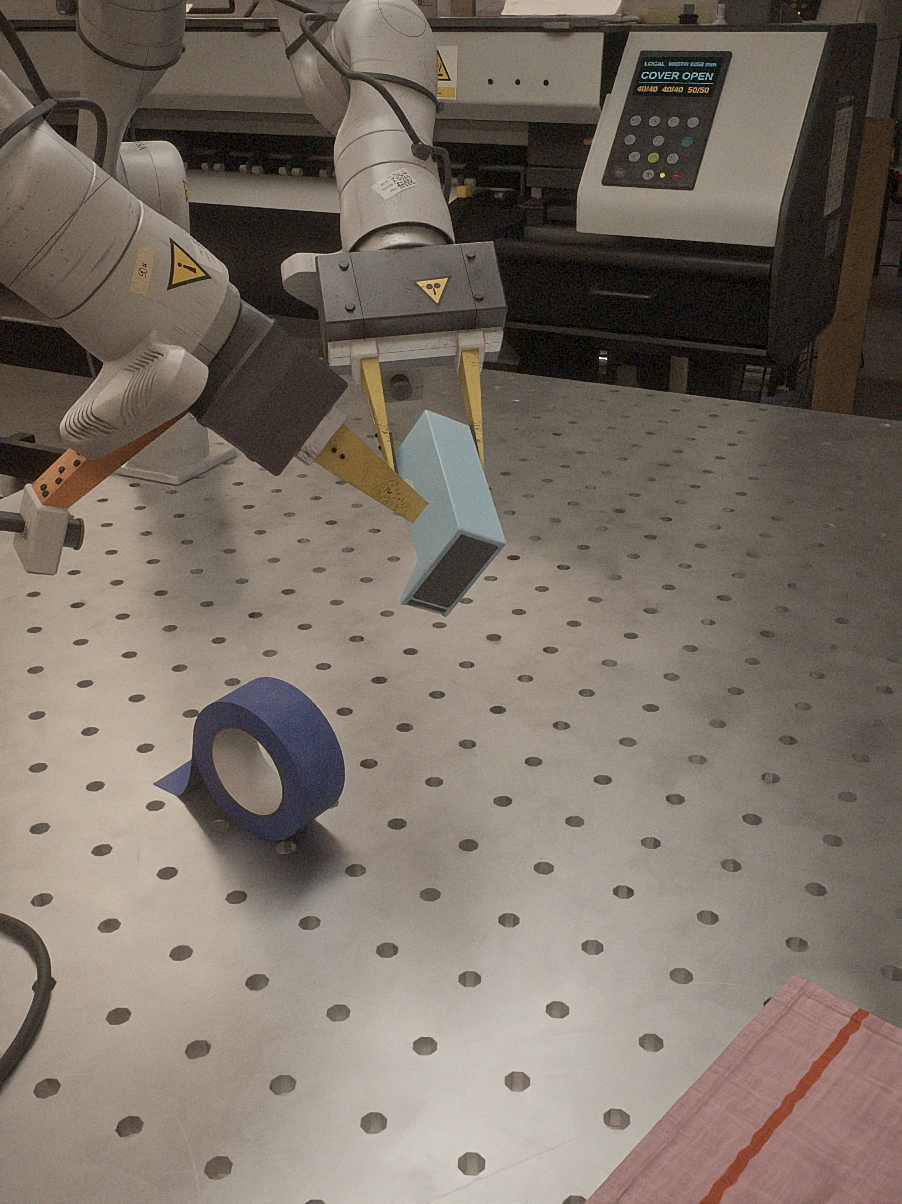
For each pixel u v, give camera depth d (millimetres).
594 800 779
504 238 1997
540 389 1625
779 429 1464
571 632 990
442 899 693
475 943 660
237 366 566
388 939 664
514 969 642
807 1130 547
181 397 537
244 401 574
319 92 855
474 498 690
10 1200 519
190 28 2205
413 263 762
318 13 818
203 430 1337
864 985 630
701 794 784
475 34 1967
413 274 759
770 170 1791
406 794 786
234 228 2308
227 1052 592
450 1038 599
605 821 759
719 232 1827
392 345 763
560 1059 587
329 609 1030
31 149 518
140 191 1191
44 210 518
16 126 513
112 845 740
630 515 1218
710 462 1359
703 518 1210
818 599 1042
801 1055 587
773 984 631
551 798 781
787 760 819
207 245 2326
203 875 714
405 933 668
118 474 1335
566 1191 521
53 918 681
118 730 859
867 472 1327
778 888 700
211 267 576
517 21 1911
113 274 543
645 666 938
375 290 752
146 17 1030
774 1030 601
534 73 1943
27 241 522
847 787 790
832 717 869
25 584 1079
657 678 921
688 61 1883
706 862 722
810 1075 576
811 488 1283
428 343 767
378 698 896
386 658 952
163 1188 524
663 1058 587
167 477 1301
